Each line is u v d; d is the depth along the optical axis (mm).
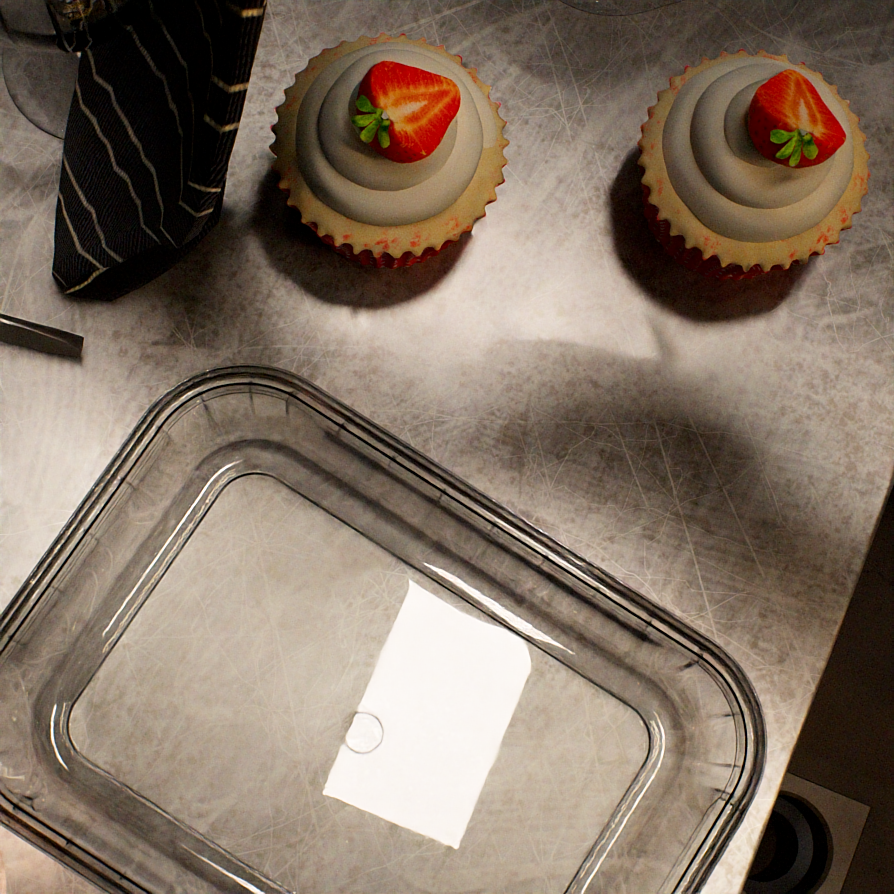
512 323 524
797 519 520
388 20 539
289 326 519
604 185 534
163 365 514
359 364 518
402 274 524
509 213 530
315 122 480
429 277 525
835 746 1363
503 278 527
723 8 548
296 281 521
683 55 544
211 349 516
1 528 501
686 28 546
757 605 514
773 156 468
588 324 526
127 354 513
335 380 517
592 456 519
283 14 536
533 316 525
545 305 526
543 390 521
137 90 465
